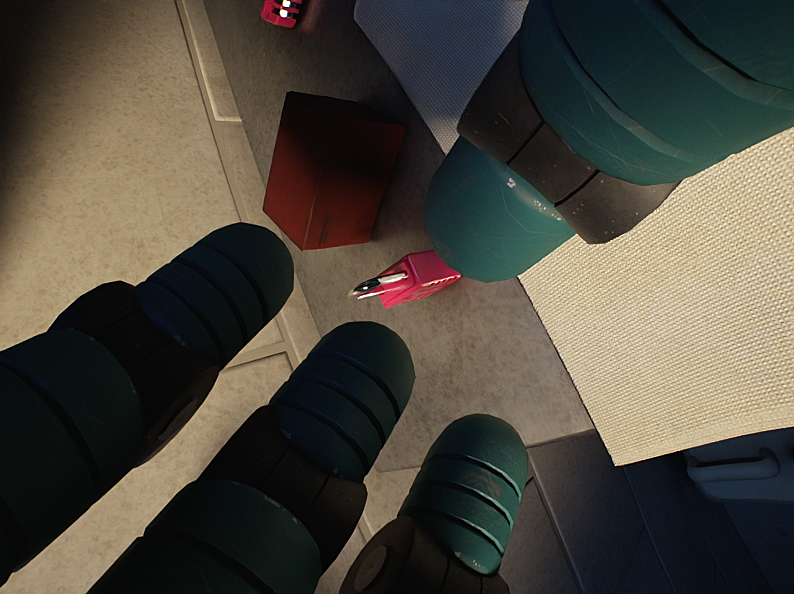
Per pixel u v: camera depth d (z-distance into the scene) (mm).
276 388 296
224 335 77
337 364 82
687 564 561
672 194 130
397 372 87
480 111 58
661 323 140
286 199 226
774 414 114
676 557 548
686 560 565
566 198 60
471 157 70
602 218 58
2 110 244
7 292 207
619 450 159
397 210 237
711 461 589
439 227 84
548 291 176
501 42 167
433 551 67
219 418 262
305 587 52
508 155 61
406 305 245
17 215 226
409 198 229
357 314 280
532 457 431
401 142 222
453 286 217
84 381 51
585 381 168
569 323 170
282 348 314
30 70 267
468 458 85
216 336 76
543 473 431
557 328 175
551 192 61
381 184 233
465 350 218
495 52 171
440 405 238
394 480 321
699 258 127
